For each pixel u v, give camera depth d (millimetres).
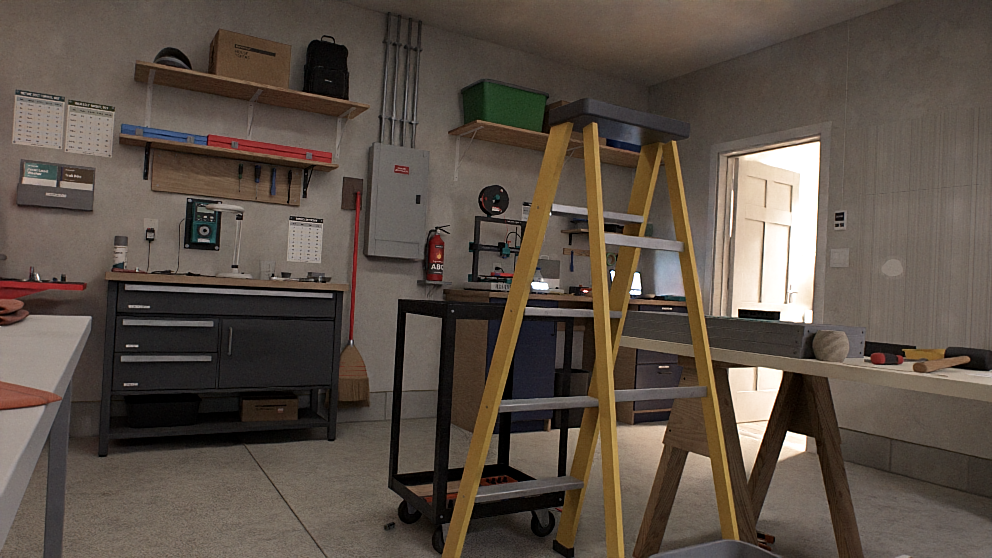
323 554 2196
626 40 4544
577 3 4003
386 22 4316
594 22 4272
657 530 2263
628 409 4690
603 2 3969
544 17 4236
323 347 3682
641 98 5468
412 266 4435
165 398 3571
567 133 1733
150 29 3611
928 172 3554
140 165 3597
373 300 4298
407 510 2490
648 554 2279
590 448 2152
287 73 3691
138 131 3435
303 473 3071
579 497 2200
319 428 4020
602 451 1514
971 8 3405
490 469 2750
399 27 4312
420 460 3415
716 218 4816
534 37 4582
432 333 4518
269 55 3636
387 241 4206
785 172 5173
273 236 3968
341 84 3896
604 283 1579
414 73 4423
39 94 3352
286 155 3835
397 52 4309
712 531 2586
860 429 3803
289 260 4014
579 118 1685
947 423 3404
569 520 2247
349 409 4224
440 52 4519
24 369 724
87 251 3475
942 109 3507
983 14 3354
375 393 4313
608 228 5062
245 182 3862
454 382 4374
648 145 1930
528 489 2069
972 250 3347
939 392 1417
